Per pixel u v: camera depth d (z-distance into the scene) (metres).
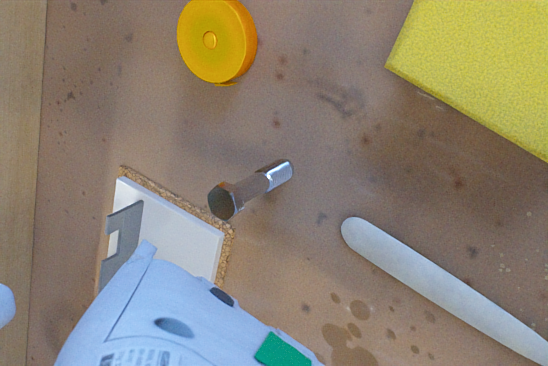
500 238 0.372
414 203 0.392
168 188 0.491
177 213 0.478
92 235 0.550
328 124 0.406
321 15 0.388
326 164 0.415
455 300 0.390
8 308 0.167
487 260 0.379
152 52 0.460
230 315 0.131
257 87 0.425
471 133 0.363
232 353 0.111
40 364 0.647
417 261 0.395
